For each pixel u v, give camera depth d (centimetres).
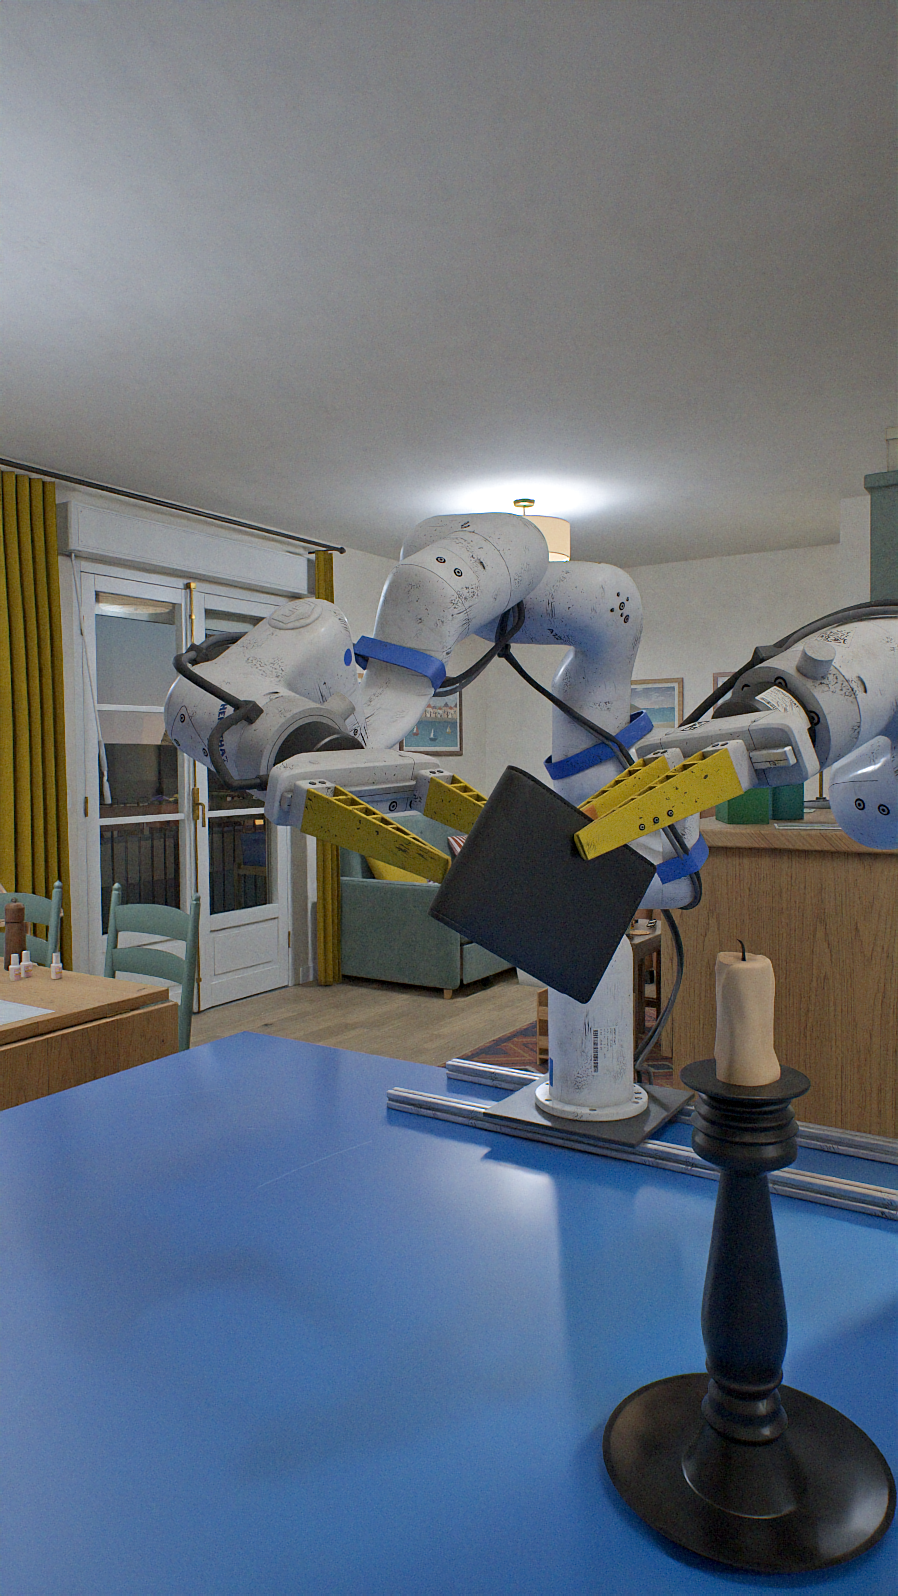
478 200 226.1
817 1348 70.9
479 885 50.3
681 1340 72.0
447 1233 88.5
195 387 338.6
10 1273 82.3
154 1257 84.7
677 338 302.2
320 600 75.7
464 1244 86.5
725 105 193.7
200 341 301.2
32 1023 202.2
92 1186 98.9
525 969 52.5
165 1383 67.6
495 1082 127.2
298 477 448.8
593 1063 109.1
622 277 263.2
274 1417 64.1
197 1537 54.3
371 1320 75.0
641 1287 79.3
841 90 189.6
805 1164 102.6
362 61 180.5
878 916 157.0
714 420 377.0
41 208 227.7
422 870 54.0
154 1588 50.9
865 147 207.6
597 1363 69.4
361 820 55.8
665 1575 51.5
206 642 77.1
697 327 294.5
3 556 388.6
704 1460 57.5
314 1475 58.9
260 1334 73.3
